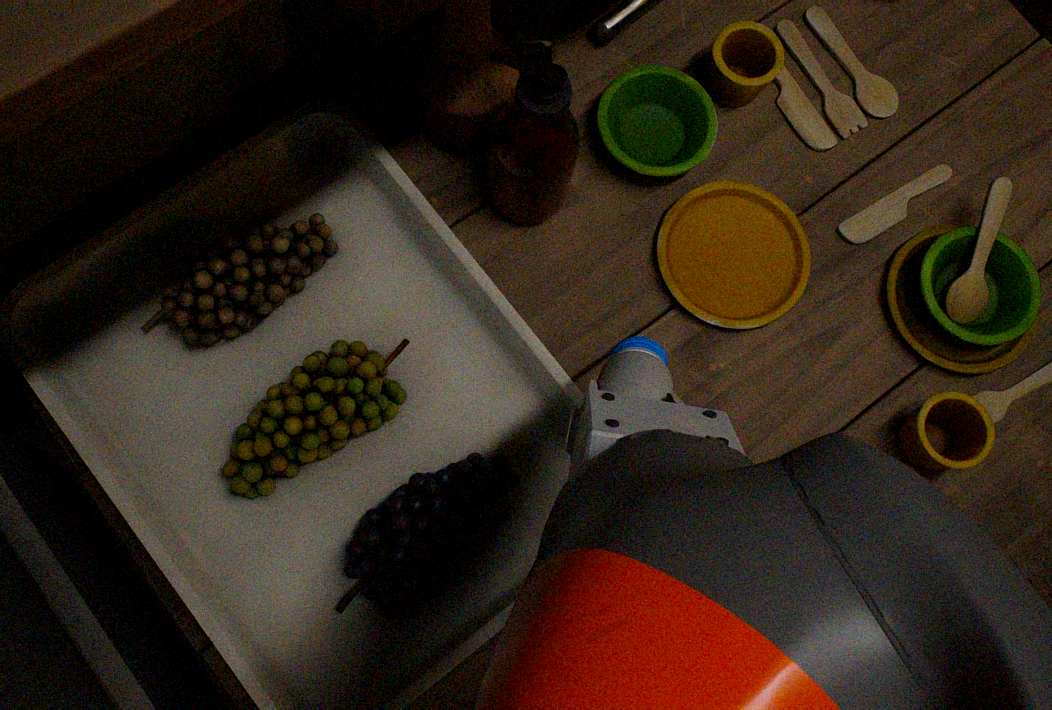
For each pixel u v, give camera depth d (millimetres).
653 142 830
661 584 254
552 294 800
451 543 717
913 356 814
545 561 309
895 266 817
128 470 727
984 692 229
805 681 236
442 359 775
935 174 849
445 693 719
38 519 721
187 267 722
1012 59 909
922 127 867
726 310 803
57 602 654
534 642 266
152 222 752
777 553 254
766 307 807
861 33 884
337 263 786
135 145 748
